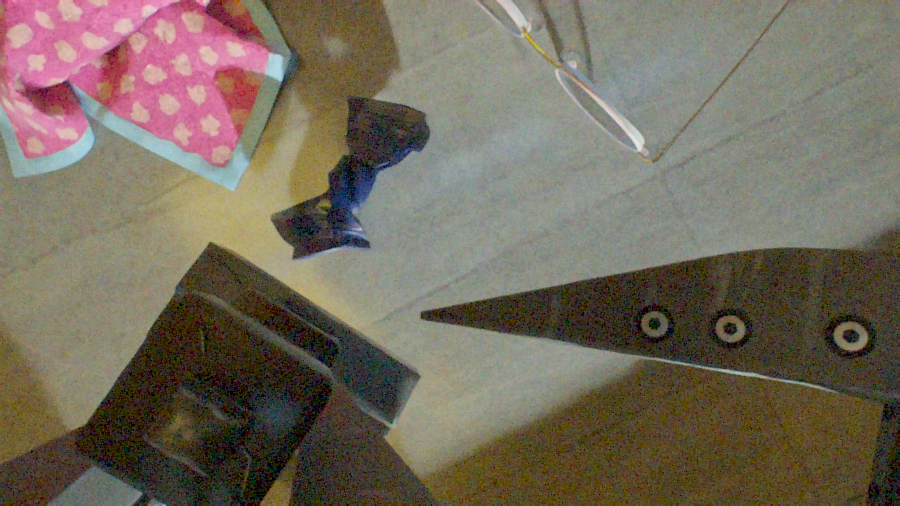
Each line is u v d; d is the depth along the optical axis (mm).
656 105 302
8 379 306
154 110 292
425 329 308
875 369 85
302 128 300
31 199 300
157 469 66
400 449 312
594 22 299
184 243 303
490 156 303
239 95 291
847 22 301
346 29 297
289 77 298
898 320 85
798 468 316
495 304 112
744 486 316
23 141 294
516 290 307
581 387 311
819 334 89
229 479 68
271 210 302
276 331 111
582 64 300
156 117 293
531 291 109
